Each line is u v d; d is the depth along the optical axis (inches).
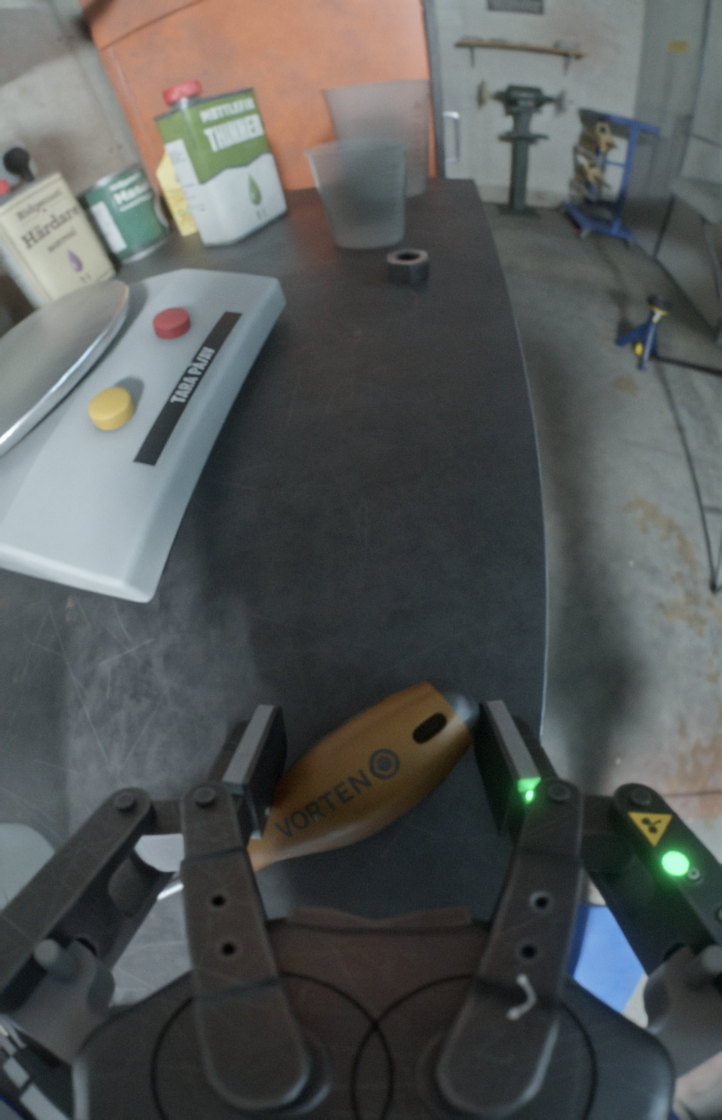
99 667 6.03
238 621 6.00
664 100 35.64
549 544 41.99
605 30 29.89
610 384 51.33
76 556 5.41
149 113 14.74
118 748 5.34
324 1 8.11
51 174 9.67
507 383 7.30
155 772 5.10
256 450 7.53
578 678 35.02
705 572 36.21
